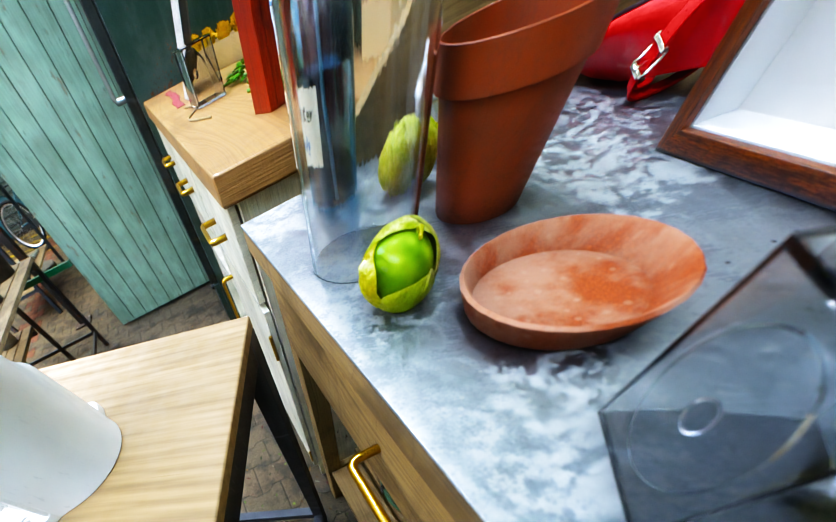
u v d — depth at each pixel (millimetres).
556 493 134
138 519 256
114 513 267
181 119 641
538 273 194
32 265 1691
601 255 187
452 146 216
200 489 254
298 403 796
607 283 175
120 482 284
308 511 964
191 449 281
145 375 362
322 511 941
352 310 235
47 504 267
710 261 171
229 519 265
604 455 136
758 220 176
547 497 134
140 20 919
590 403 150
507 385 167
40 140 1442
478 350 184
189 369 344
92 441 281
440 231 256
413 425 170
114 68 969
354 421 322
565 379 159
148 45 957
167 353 373
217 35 835
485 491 142
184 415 307
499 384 168
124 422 328
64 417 260
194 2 928
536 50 164
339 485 886
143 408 331
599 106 287
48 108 1381
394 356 200
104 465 289
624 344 160
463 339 191
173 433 298
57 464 257
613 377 153
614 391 149
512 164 212
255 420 1419
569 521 127
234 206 432
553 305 178
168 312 2180
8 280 1568
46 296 2588
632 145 243
